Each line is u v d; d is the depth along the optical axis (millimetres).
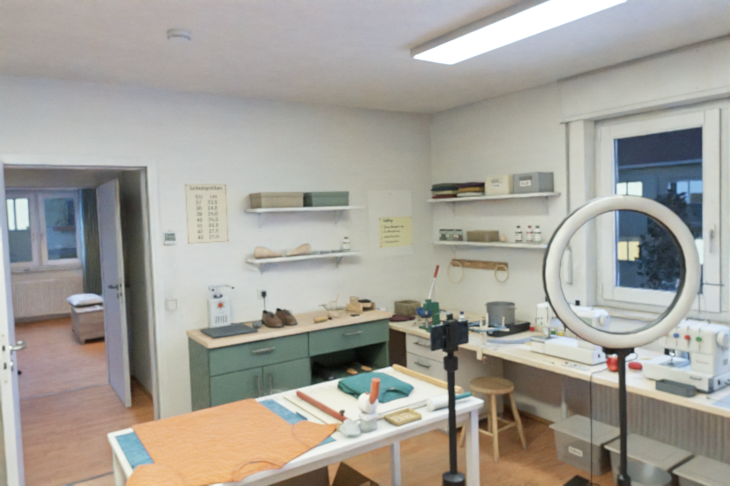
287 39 2662
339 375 4069
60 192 9107
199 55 2872
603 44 2935
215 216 3791
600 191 3658
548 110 3826
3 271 2390
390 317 4333
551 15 2335
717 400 2331
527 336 3625
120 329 4665
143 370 5115
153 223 3546
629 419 3322
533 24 2442
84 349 6885
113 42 2614
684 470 2794
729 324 3011
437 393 2445
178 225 3651
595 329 1609
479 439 3777
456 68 3324
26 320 8772
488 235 4163
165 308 3616
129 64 2991
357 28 2540
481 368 3971
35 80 3173
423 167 4843
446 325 1566
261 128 3970
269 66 3131
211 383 3339
